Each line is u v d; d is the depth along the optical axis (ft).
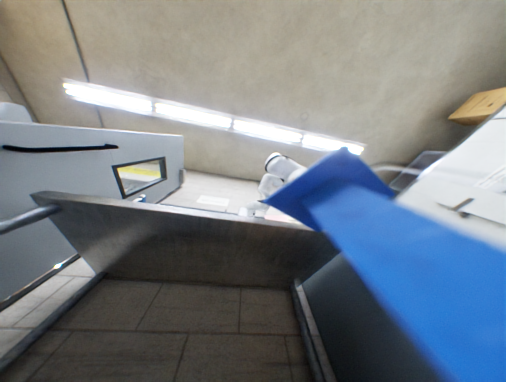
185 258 1.861
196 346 1.654
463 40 5.535
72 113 6.911
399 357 1.157
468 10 5.081
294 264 1.989
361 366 1.395
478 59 5.873
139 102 6.430
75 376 1.322
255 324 1.962
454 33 5.420
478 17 5.183
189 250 1.747
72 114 6.937
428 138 7.811
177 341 1.664
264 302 2.258
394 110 6.971
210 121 6.921
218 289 2.314
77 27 5.232
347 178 0.917
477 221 4.958
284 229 1.518
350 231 0.583
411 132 7.609
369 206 0.601
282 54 5.724
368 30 5.350
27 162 1.481
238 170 8.895
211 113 6.811
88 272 2.186
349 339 1.570
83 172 2.035
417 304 0.337
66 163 1.811
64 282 2.004
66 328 1.595
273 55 5.739
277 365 1.633
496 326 0.258
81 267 2.235
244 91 6.449
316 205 0.849
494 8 5.059
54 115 6.955
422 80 6.273
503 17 5.189
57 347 1.459
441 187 6.050
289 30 5.330
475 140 5.481
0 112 3.847
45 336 1.513
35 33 5.312
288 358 1.705
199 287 2.287
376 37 5.463
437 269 0.352
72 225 1.445
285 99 6.650
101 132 2.133
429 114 7.093
